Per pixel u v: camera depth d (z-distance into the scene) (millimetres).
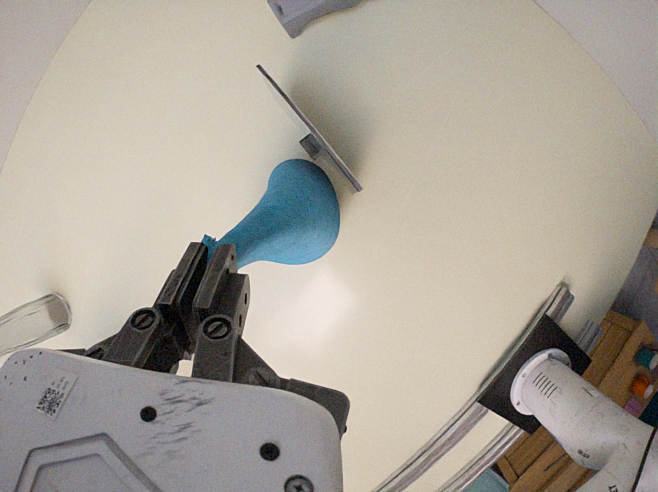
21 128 442
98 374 61
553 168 430
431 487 513
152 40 420
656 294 1332
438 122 429
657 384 974
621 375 967
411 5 404
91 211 460
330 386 484
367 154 439
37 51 374
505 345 469
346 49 419
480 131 428
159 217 458
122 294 476
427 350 473
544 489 1021
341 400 87
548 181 433
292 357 480
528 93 416
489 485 1286
